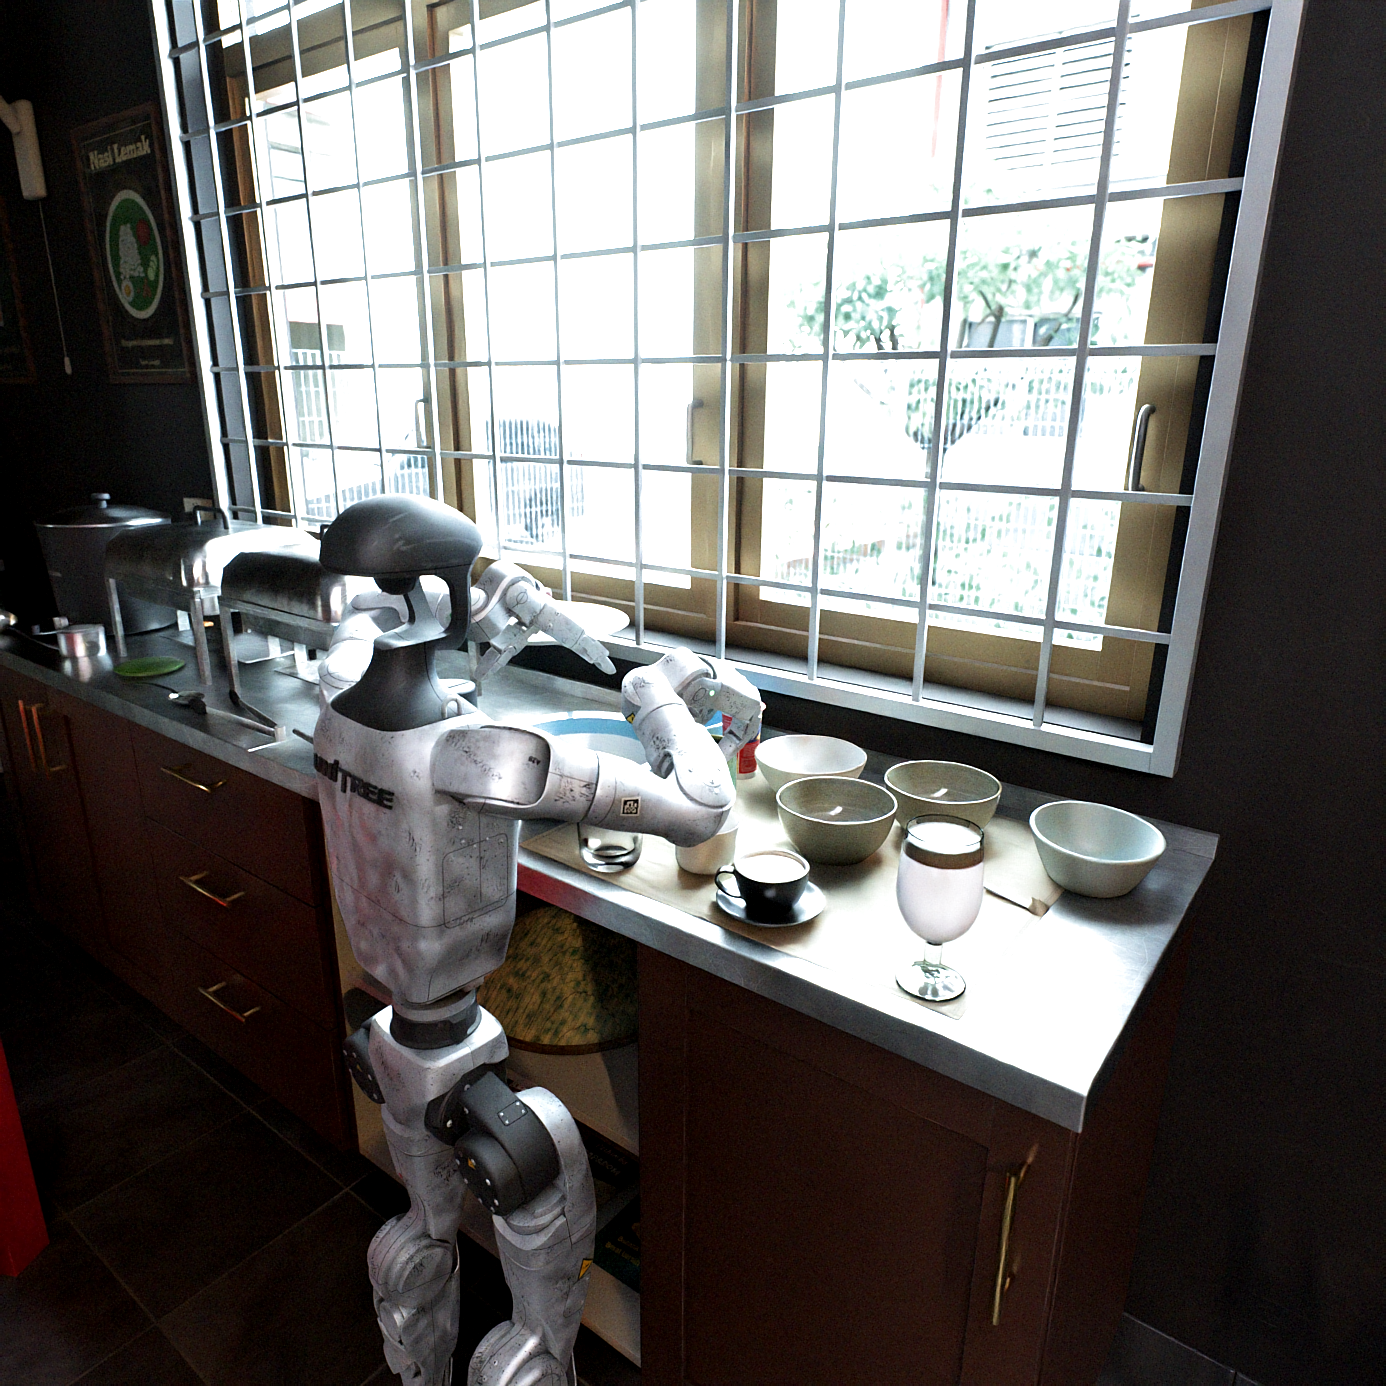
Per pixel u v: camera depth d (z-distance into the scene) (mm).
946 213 1234
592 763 856
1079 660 1369
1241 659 1157
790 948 1006
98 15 2342
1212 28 1112
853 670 1561
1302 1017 1208
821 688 1490
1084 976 963
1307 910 1176
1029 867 1186
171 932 1994
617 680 1796
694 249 1595
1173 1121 1340
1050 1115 822
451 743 848
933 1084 919
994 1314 883
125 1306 1556
